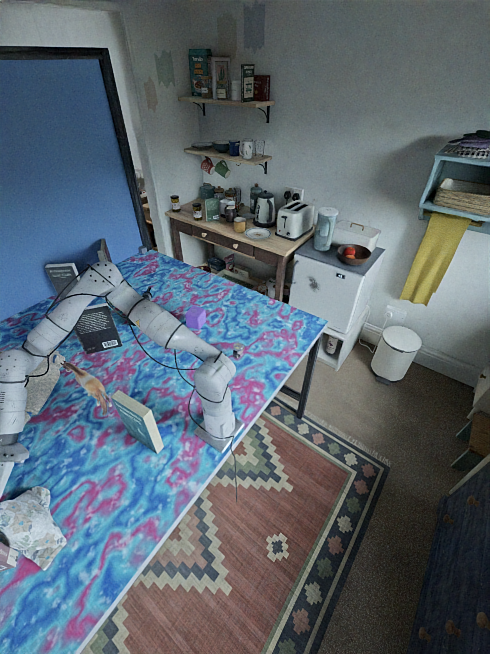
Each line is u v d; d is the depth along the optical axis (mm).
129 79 1936
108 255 1724
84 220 1632
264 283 2756
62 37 2843
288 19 1736
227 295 1650
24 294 1527
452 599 1092
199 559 1457
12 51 1138
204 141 2512
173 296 1643
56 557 788
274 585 1386
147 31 1879
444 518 1404
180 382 1210
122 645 1245
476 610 938
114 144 1609
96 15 2492
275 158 2223
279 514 1600
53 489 911
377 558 1464
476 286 1882
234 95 1968
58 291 1583
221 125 2342
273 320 1494
